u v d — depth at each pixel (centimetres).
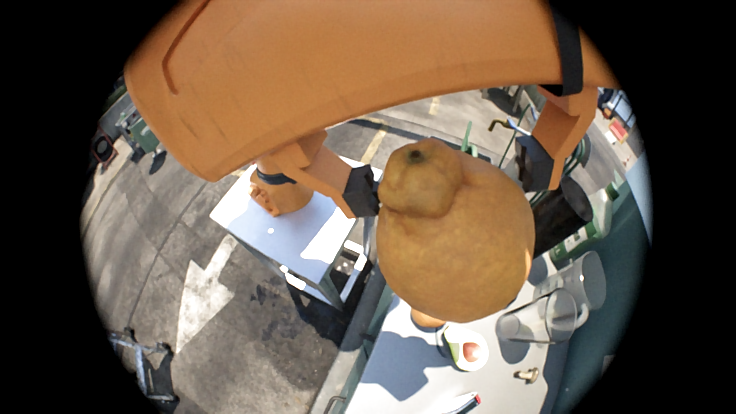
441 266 5.4
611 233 24.4
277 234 51.8
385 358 28.9
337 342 106.0
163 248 124.8
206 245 131.2
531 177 6.0
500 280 5.2
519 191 5.8
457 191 5.4
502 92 319.4
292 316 112.0
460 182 5.4
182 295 108.1
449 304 5.8
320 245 50.8
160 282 109.2
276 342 102.4
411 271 6.0
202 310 105.5
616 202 23.8
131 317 84.2
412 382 26.5
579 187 25.3
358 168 8.9
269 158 39.8
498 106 273.5
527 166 5.9
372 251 137.3
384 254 7.1
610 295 19.6
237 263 126.8
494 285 5.2
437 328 31.6
